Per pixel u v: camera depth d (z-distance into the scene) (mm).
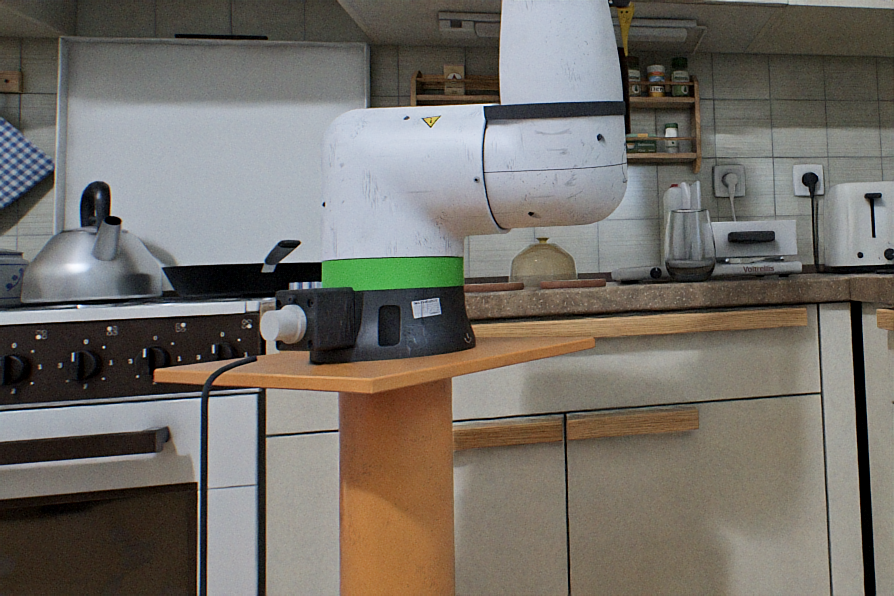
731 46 1716
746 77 1771
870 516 1762
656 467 1086
